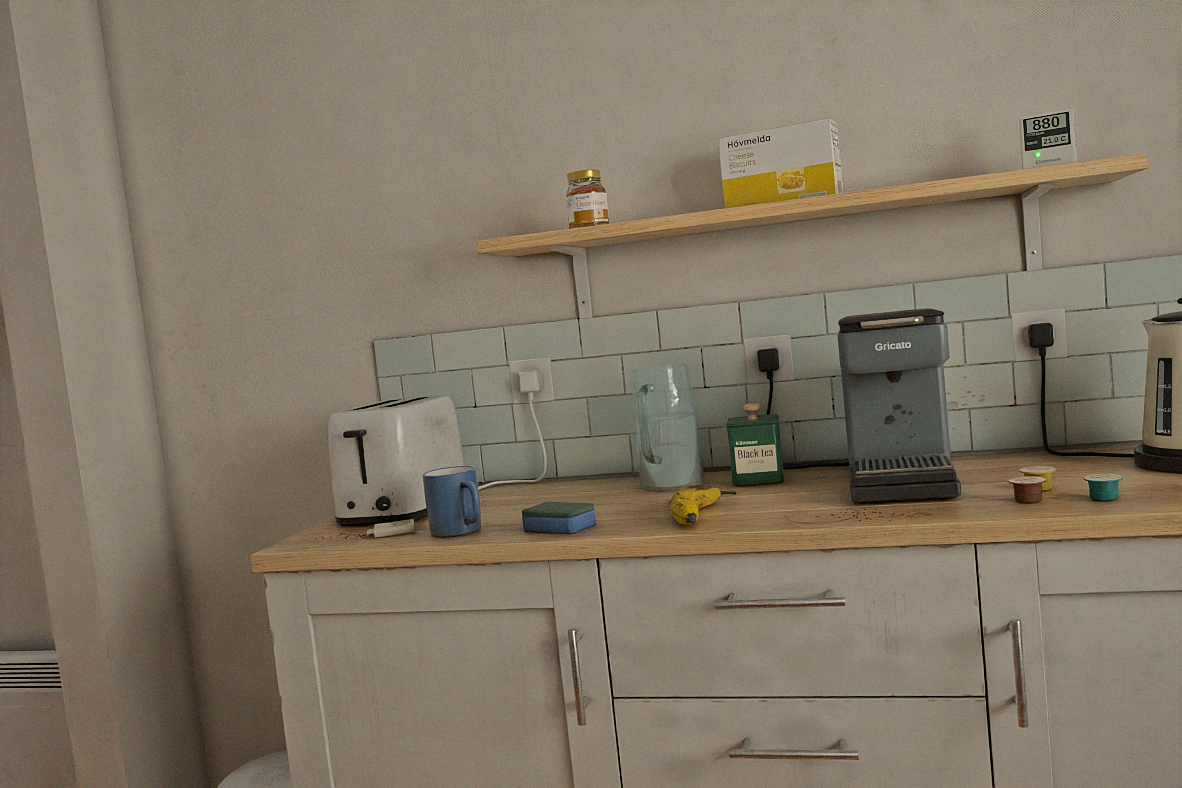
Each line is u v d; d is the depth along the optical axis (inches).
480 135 73.47
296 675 60.08
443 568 56.89
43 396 74.49
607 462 73.37
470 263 74.73
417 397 71.53
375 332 77.27
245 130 78.21
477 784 58.16
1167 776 48.69
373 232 76.42
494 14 72.23
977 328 66.01
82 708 76.68
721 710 53.66
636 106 70.38
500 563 55.95
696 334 70.72
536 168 72.68
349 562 57.74
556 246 66.80
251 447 81.11
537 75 71.92
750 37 67.95
